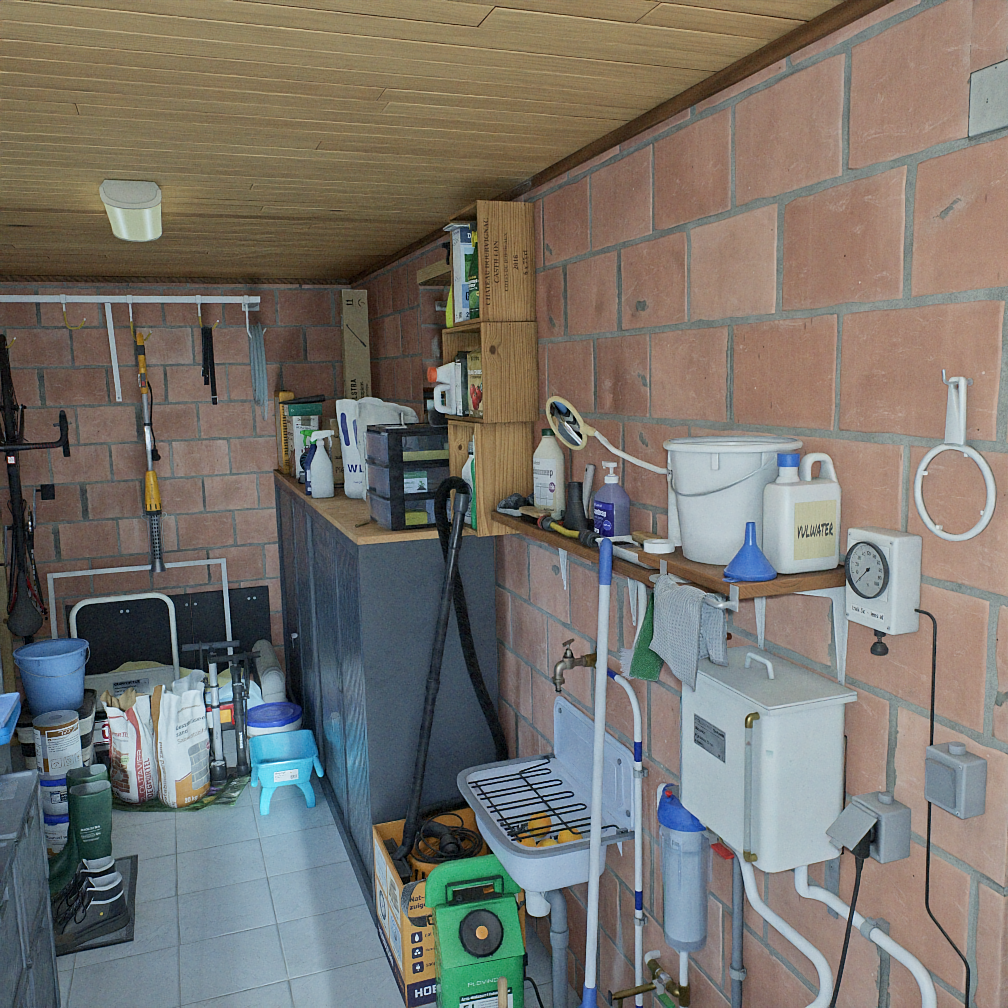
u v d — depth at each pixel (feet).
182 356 16.033
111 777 13.292
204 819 12.683
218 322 16.169
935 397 4.242
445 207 9.910
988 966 4.187
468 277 8.747
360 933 9.996
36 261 13.416
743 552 4.641
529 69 5.462
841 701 4.816
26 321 15.137
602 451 7.553
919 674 4.462
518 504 8.356
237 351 16.338
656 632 5.101
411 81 5.642
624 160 6.851
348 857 11.585
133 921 10.290
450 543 9.211
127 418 15.851
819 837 4.908
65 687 12.559
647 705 7.139
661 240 6.434
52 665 12.396
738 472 4.800
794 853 4.862
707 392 6.028
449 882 8.511
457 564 9.459
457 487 9.215
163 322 15.865
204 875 11.248
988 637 4.071
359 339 14.857
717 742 5.166
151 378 15.905
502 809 7.811
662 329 6.517
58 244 11.853
